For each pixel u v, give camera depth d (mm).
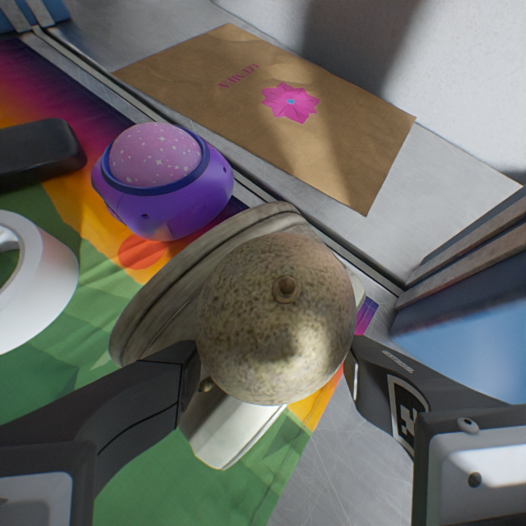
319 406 216
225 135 356
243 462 189
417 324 210
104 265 238
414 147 433
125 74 378
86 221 256
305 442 202
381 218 337
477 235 200
